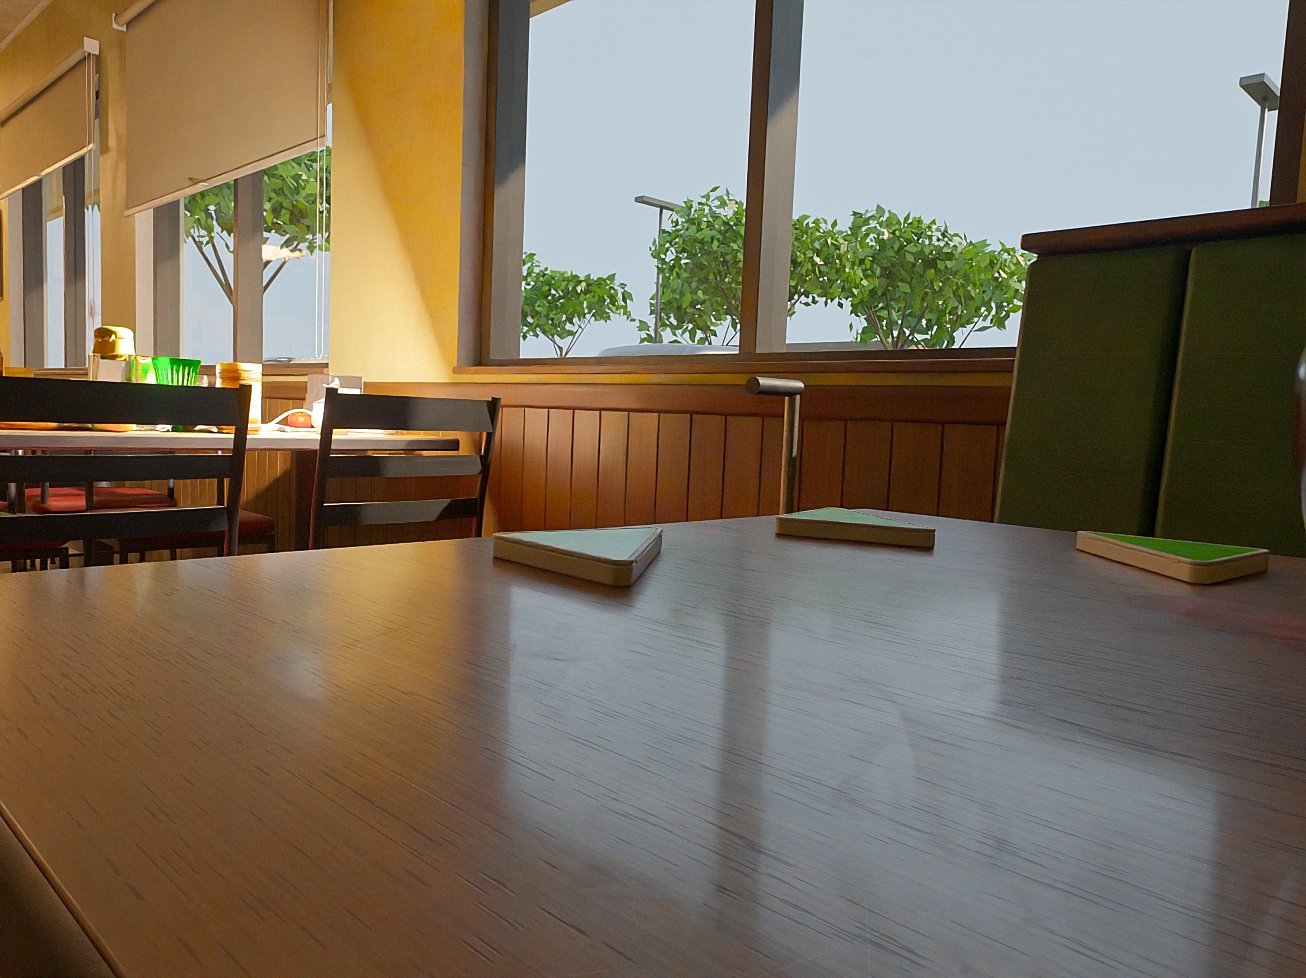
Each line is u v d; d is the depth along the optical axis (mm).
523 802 180
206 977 122
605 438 2046
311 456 2418
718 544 558
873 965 131
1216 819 186
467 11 2390
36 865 152
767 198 1834
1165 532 1090
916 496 1525
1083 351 1177
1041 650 322
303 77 2949
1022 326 1237
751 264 1848
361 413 1707
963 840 171
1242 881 161
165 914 137
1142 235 1144
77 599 342
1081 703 261
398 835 164
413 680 257
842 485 1626
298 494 2428
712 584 423
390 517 1802
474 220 2452
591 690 254
